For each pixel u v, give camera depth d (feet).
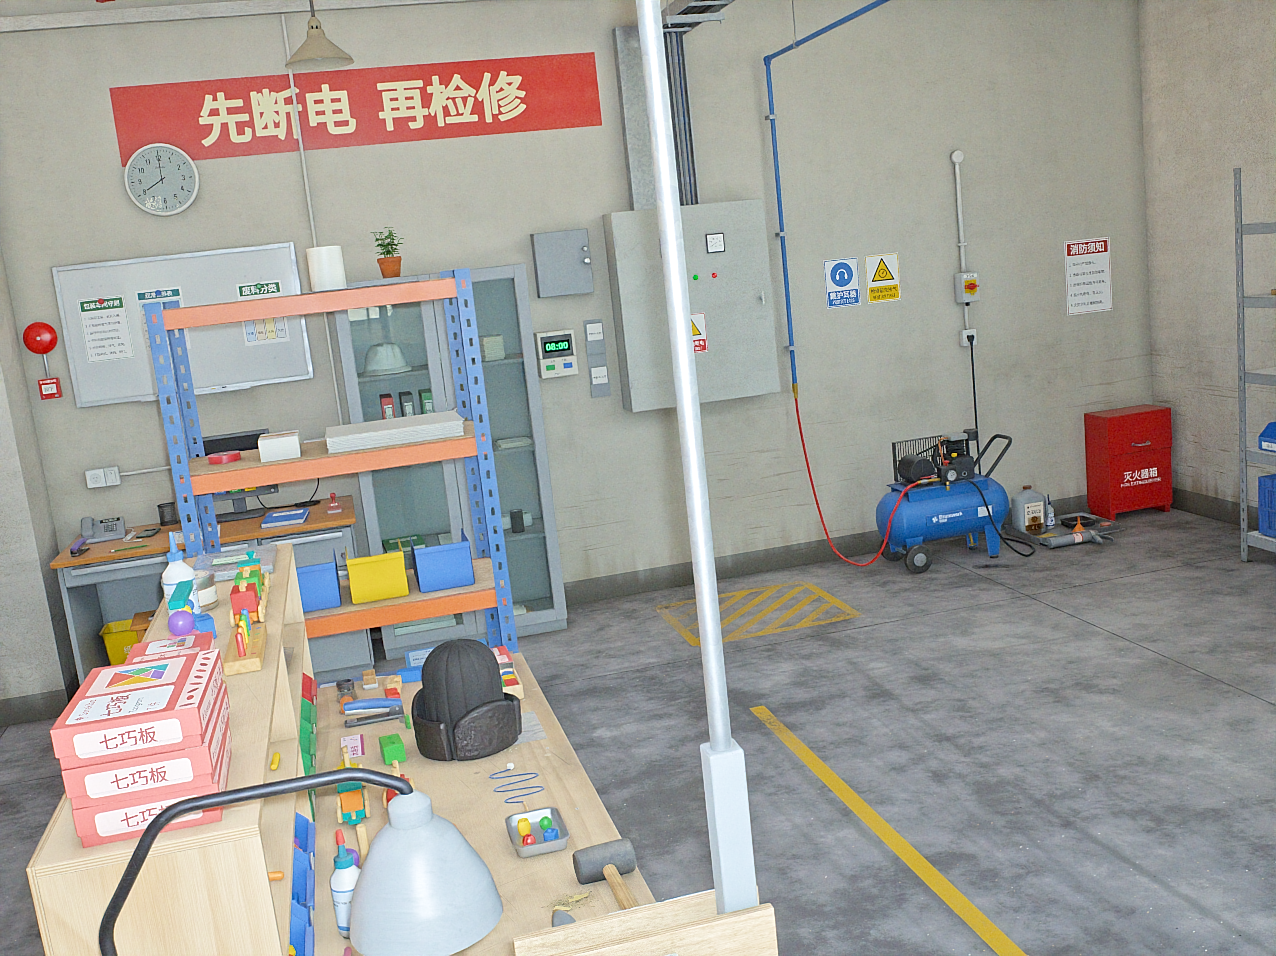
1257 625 16.632
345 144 19.162
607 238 20.229
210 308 9.814
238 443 18.876
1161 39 21.749
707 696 3.958
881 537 22.524
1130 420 22.618
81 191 18.322
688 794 13.399
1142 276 23.086
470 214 19.816
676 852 12.130
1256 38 19.560
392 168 19.404
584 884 6.573
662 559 21.528
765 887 11.288
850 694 15.790
